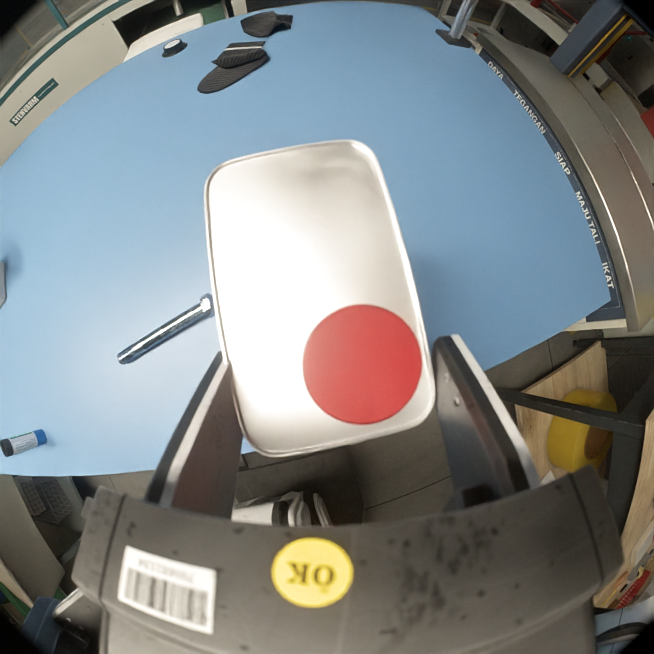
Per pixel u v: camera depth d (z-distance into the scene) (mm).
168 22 589
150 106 288
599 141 359
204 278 277
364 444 1078
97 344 265
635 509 268
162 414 266
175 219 279
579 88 381
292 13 315
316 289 90
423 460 1084
